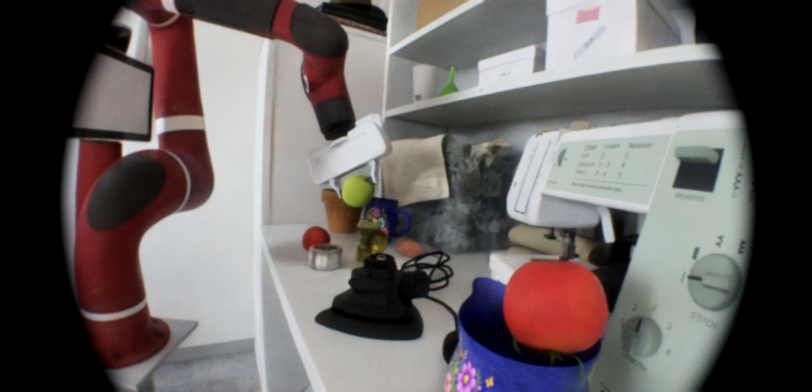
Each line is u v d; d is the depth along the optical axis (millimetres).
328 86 612
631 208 254
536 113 813
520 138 925
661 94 495
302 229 936
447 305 475
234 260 1337
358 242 833
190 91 621
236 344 1380
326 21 510
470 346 180
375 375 309
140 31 997
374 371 315
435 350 362
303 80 640
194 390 1094
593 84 504
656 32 453
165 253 1187
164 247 1182
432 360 342
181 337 568
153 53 594
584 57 482
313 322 404
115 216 421
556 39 526
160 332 545
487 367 170
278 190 968
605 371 235
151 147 1110
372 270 388
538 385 156
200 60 1152
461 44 923
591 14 465
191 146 623
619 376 219
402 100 1116
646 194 240
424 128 1181
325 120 616
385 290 384
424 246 841
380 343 369
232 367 1277
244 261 1360
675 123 231
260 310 1045
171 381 1113
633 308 223
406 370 321
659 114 593
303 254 693
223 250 1308
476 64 1088
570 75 486
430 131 1197
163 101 590
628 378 210
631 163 266
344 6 1029
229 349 1365
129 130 508
